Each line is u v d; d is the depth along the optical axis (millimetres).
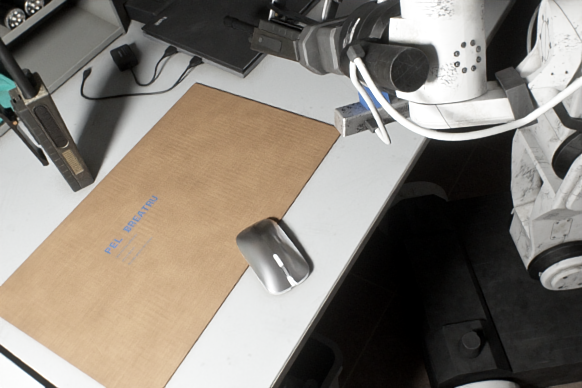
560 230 1060
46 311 717
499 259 1295
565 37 410
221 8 1057
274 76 961
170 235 768
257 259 702
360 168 803
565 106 830
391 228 1409
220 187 811
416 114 469
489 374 1121
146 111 949
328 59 590
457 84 439
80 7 1127
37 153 786
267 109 904
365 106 605
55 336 692
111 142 911
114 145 906
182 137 890
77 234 792
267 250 704
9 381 667
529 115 427
